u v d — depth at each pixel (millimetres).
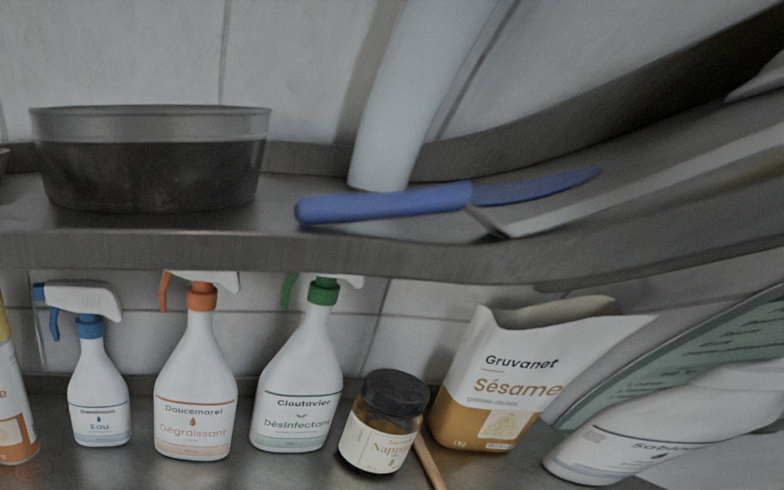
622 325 466
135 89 439
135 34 414
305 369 507
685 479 797
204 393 502
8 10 415
